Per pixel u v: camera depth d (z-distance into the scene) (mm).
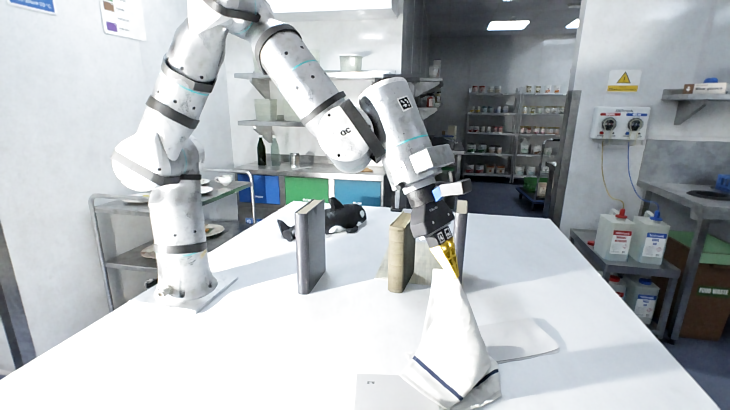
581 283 1105
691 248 2091
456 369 672
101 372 718
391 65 2808
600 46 2498
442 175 4585
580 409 644
